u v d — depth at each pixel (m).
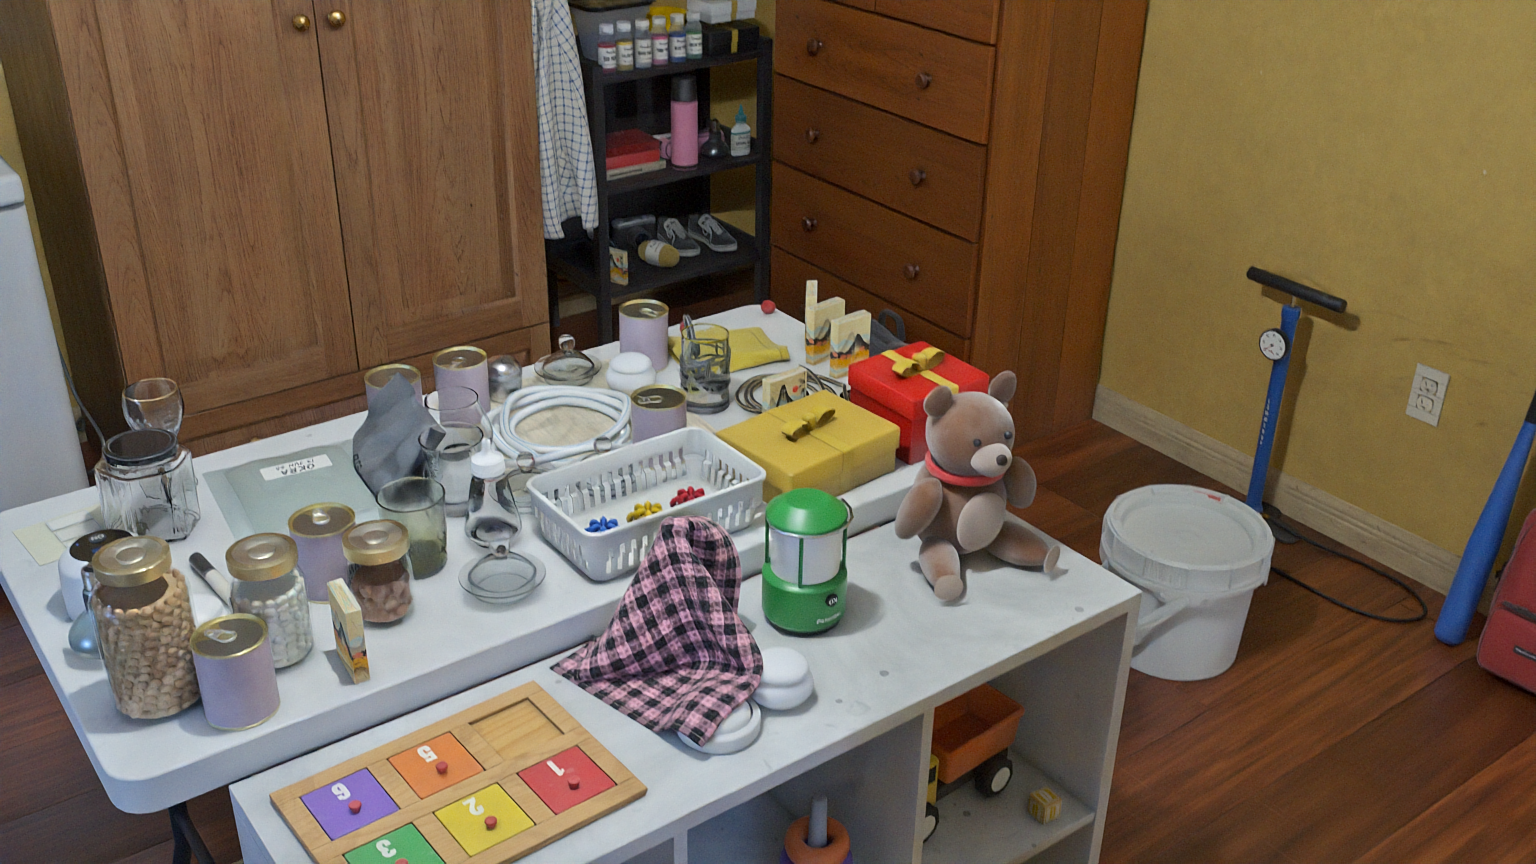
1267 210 3.175
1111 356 3.655
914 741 1.668
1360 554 3.196
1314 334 3.163
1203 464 3.493
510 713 1.579
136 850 2.366
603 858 1.405
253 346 3.114
